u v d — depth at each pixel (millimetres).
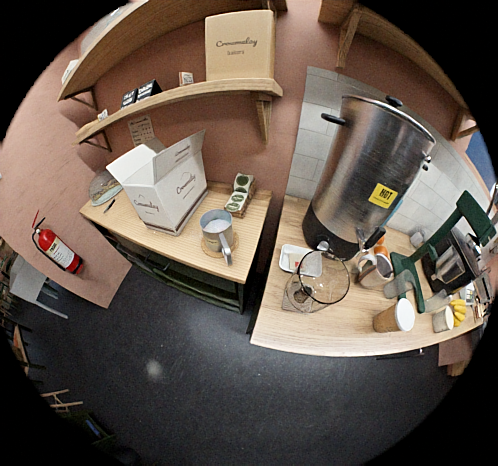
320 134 395
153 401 545
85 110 393
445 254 165
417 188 330
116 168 326
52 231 414
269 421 516
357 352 238
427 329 197
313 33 128
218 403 626
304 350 267
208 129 505
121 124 522
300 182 570
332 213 323
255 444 359
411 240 468
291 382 734
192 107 436
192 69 304
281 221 530
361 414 370
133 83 332
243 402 640
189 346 917
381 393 444
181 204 457
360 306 321
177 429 405
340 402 530
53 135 260
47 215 396
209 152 592
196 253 439
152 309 1079
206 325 1041
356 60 148
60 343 529
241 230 500
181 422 463
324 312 324
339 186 276
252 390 708
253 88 196
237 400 651
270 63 179
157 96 228
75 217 637
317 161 475
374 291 343
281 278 392
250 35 123
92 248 834
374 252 418
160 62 267
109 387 494
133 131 552
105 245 972
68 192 533
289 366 823
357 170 220
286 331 301
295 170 537
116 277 1133
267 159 548
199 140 419
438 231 210
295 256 423
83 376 437
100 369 579
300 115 375
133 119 492
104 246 962
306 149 457
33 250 298
